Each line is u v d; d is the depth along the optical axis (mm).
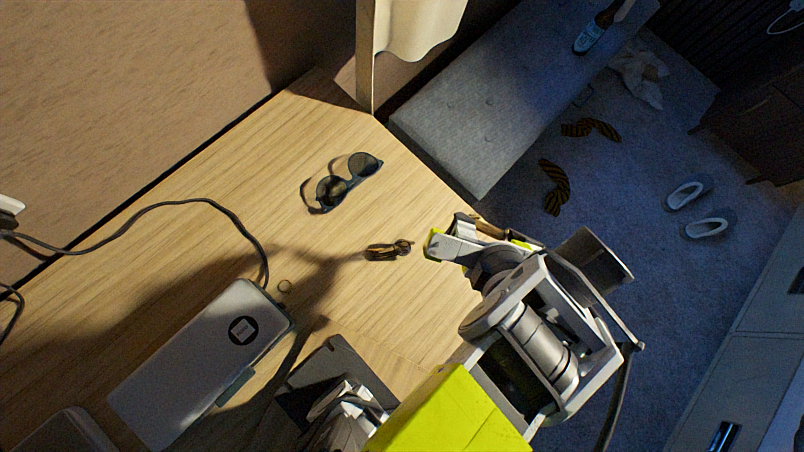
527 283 237
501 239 466
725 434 1167
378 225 632
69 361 517
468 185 1041
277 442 515
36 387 504
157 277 561
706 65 1807
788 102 1357
